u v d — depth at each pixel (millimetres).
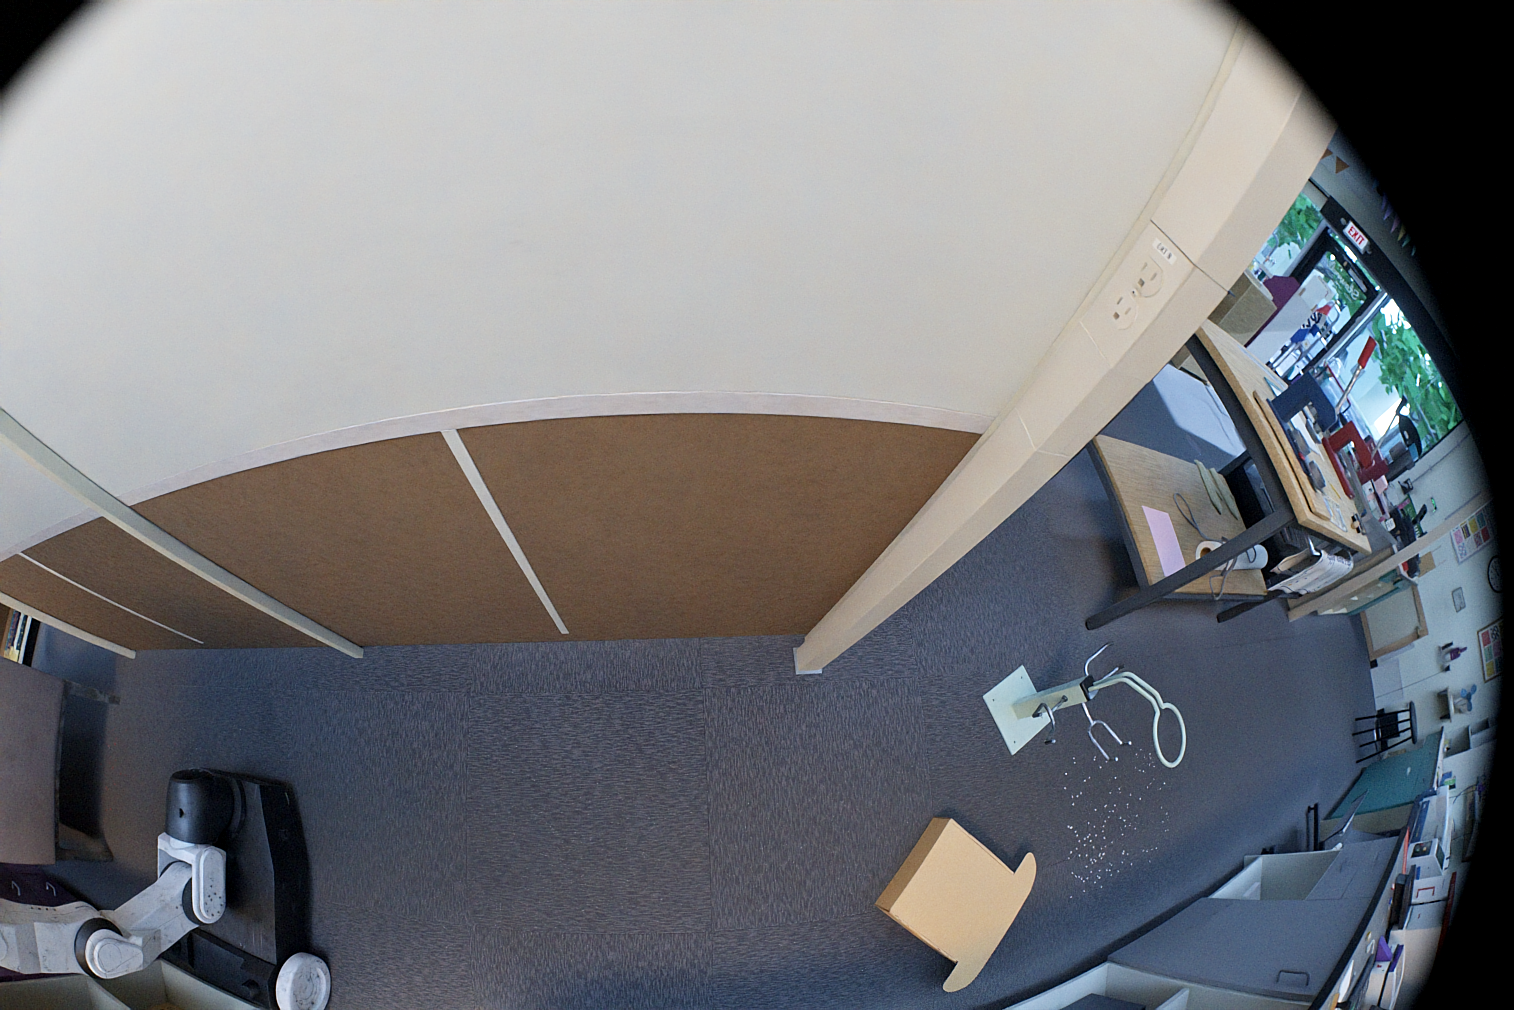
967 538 536
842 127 189
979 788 1124
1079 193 178
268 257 232
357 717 1197
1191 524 1050
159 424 352
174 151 111
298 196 195
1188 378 1842
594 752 1174
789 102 178
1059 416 319
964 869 980
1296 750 1038
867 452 532
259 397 369
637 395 447
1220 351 549
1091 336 256
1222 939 563
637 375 421
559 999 977
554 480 583
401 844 1093
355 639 1181
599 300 337
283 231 217
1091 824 1066
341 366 362
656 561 816
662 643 1260
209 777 874
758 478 591
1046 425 338
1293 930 348
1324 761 981
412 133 180
